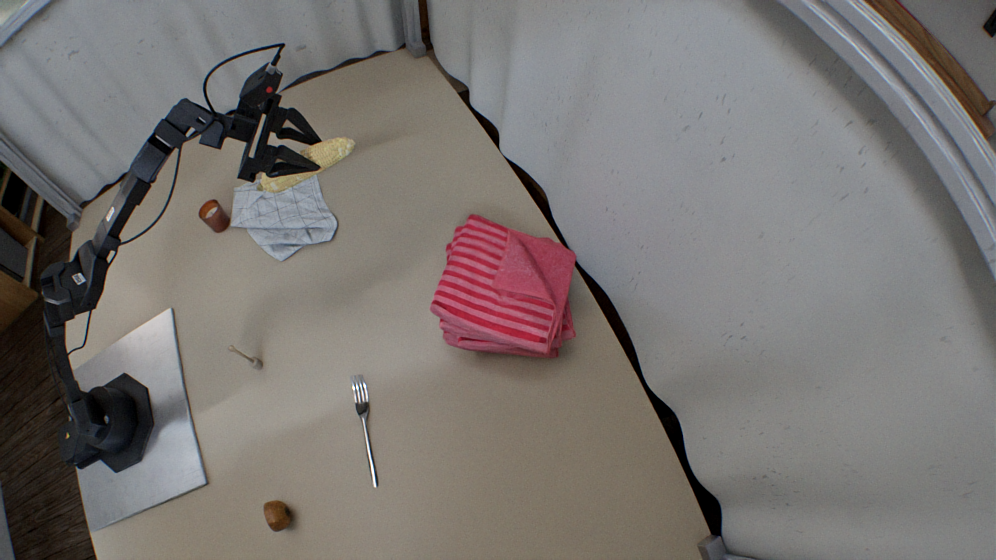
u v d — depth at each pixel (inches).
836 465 13.29
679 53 12.72
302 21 32.05
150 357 28.57
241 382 28.47
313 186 33.56
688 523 25.47
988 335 5.34
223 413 27.76
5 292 53.71
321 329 29.66
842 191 9.40
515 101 27.83
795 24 7.61
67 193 32.25
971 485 6.28
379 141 35.10
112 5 18.30
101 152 31.33
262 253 31.66
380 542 25.37
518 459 27.01
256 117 17.38
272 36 31.83
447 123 35.73
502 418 27.81
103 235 16.21
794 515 17.66
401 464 26.91
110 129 29.49
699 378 22.36
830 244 10.72
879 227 8.37
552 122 26.41
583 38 18.40
